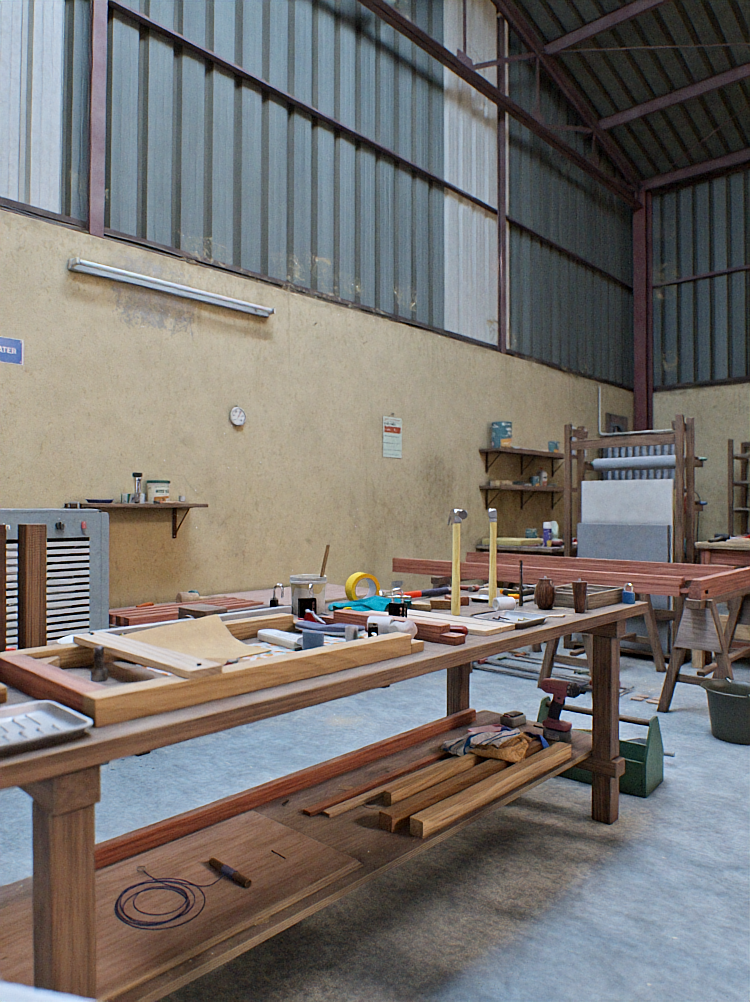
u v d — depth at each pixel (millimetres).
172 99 3973
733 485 7270
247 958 1661
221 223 4199
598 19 6308
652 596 4915
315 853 1673
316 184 4773
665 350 8423
